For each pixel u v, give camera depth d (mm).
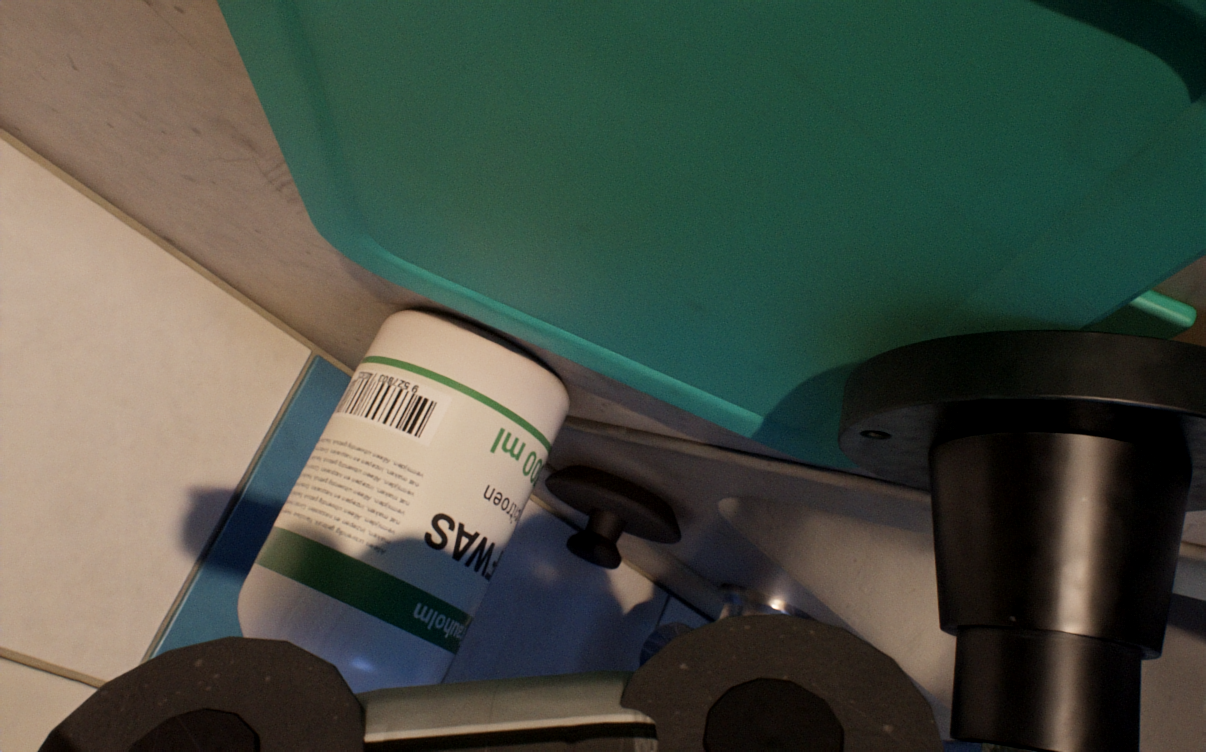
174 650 93
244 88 244
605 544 443
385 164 223
